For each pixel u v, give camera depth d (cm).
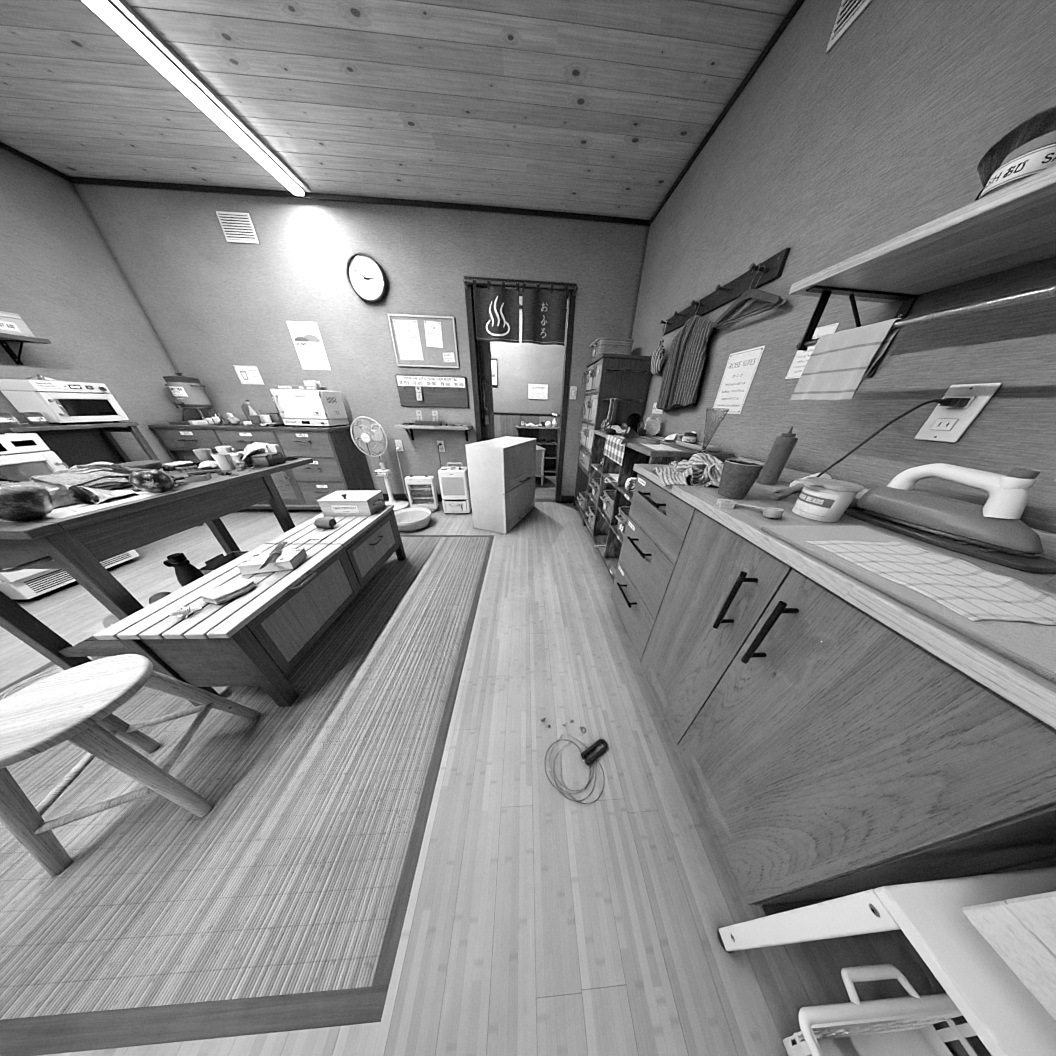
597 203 180.2
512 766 81.1
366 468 270.2
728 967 52.0
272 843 64.6
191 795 66.2
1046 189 32.1
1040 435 46.1
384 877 60.8
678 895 59.9
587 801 74.3
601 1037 45.7
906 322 47.1
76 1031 44.0
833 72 77.2
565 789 76.5
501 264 202.6
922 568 38.4
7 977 47.8
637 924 56.3
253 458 129.9
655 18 92.5
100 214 176.4
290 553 104.1
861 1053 44.8
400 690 101.4
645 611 103.7
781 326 94.3
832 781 39.7
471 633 128.2
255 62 108.0
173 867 60.4
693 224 144.0
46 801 57.2
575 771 80.5
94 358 179.4
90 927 52.9
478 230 192.4
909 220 62.0
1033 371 46.7
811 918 37.2
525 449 233.7
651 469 100.7
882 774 34.1
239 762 78.8
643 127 129.6
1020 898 24.1
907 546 44.8
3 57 107.1
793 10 87.8
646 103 119.2
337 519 145.2
